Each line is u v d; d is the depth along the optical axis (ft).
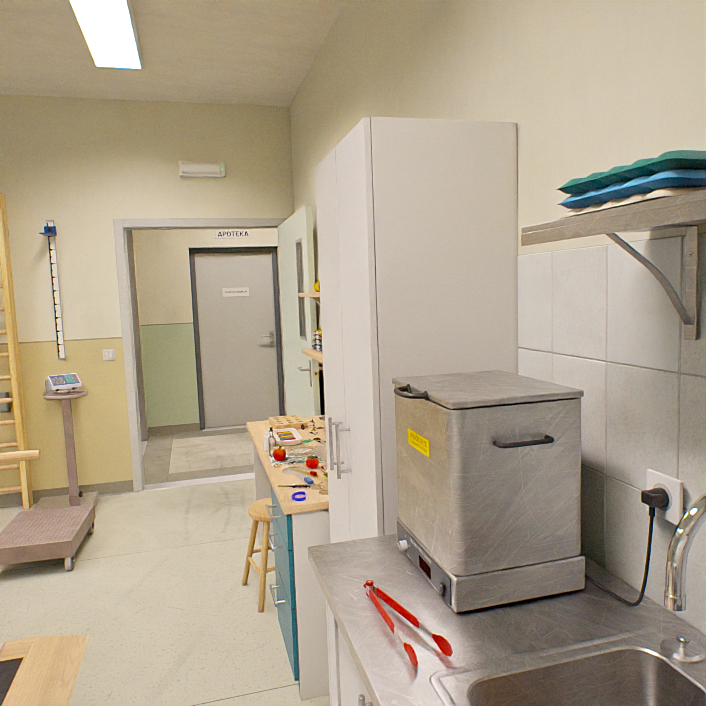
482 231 5.156
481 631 3.582
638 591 3.975
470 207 5.108
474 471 3.701
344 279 5.707
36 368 14.637
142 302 21.177
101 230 14.747
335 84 11.010
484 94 5.680
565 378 4.691
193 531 12.775
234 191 15.492
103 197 14.693
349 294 5.562
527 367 5.218
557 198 4.669
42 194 14.337
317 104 12.538
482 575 3.785
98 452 15.184
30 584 10.654
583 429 4.511
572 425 3.857
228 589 10.212
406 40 7.506
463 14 5.991
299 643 7.299
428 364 5.134
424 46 6.977
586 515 4.540
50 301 14.588
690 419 3.524
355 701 4.222
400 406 4.518
